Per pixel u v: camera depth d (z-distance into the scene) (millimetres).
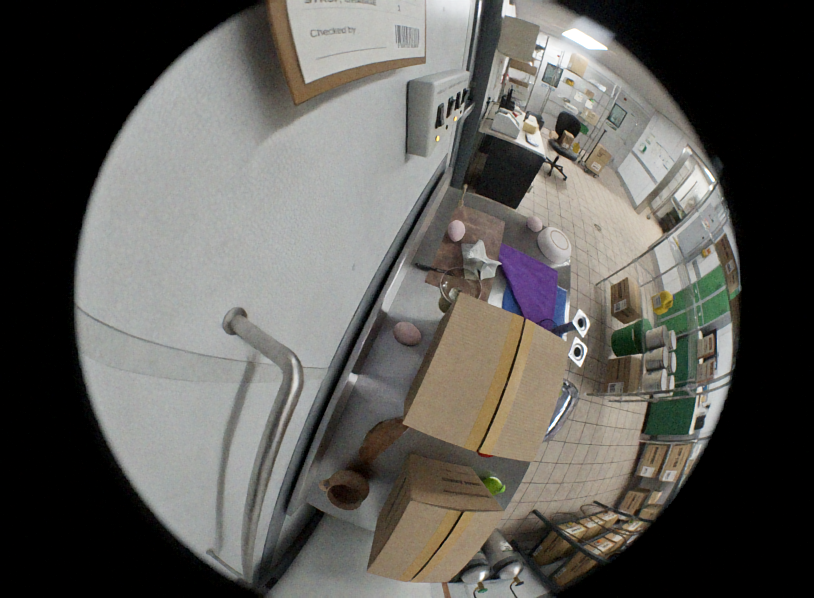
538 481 990
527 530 774
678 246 1102
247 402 165
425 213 574
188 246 73
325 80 69
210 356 109
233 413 143
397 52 92
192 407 89
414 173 422
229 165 77
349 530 423
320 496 373
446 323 359
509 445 262
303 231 182
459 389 300
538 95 2441
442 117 263
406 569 144
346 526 448
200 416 97
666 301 707
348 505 310
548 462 1049
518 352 314
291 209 153
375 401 488
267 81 57
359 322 465
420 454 438
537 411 283
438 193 609
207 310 102
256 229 125
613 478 811
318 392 366
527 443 263
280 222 147
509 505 929
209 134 50
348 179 212
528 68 1126
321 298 271
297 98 64
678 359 778
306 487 345
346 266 309
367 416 473
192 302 87
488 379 302
